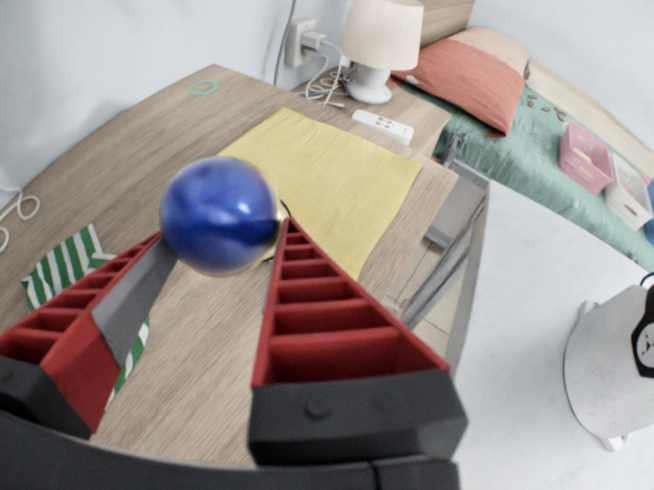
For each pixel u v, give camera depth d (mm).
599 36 1223
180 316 267
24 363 53
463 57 1036
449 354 301
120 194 335
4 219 288
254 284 295
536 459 208
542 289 313
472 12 1675
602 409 206
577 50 1398
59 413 55
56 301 85
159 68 450
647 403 163
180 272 291
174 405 223
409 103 836
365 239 333
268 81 724
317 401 52
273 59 686
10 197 311
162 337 254
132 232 308
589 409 218
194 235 109
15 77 229
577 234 373
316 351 70
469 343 270
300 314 80
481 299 297
